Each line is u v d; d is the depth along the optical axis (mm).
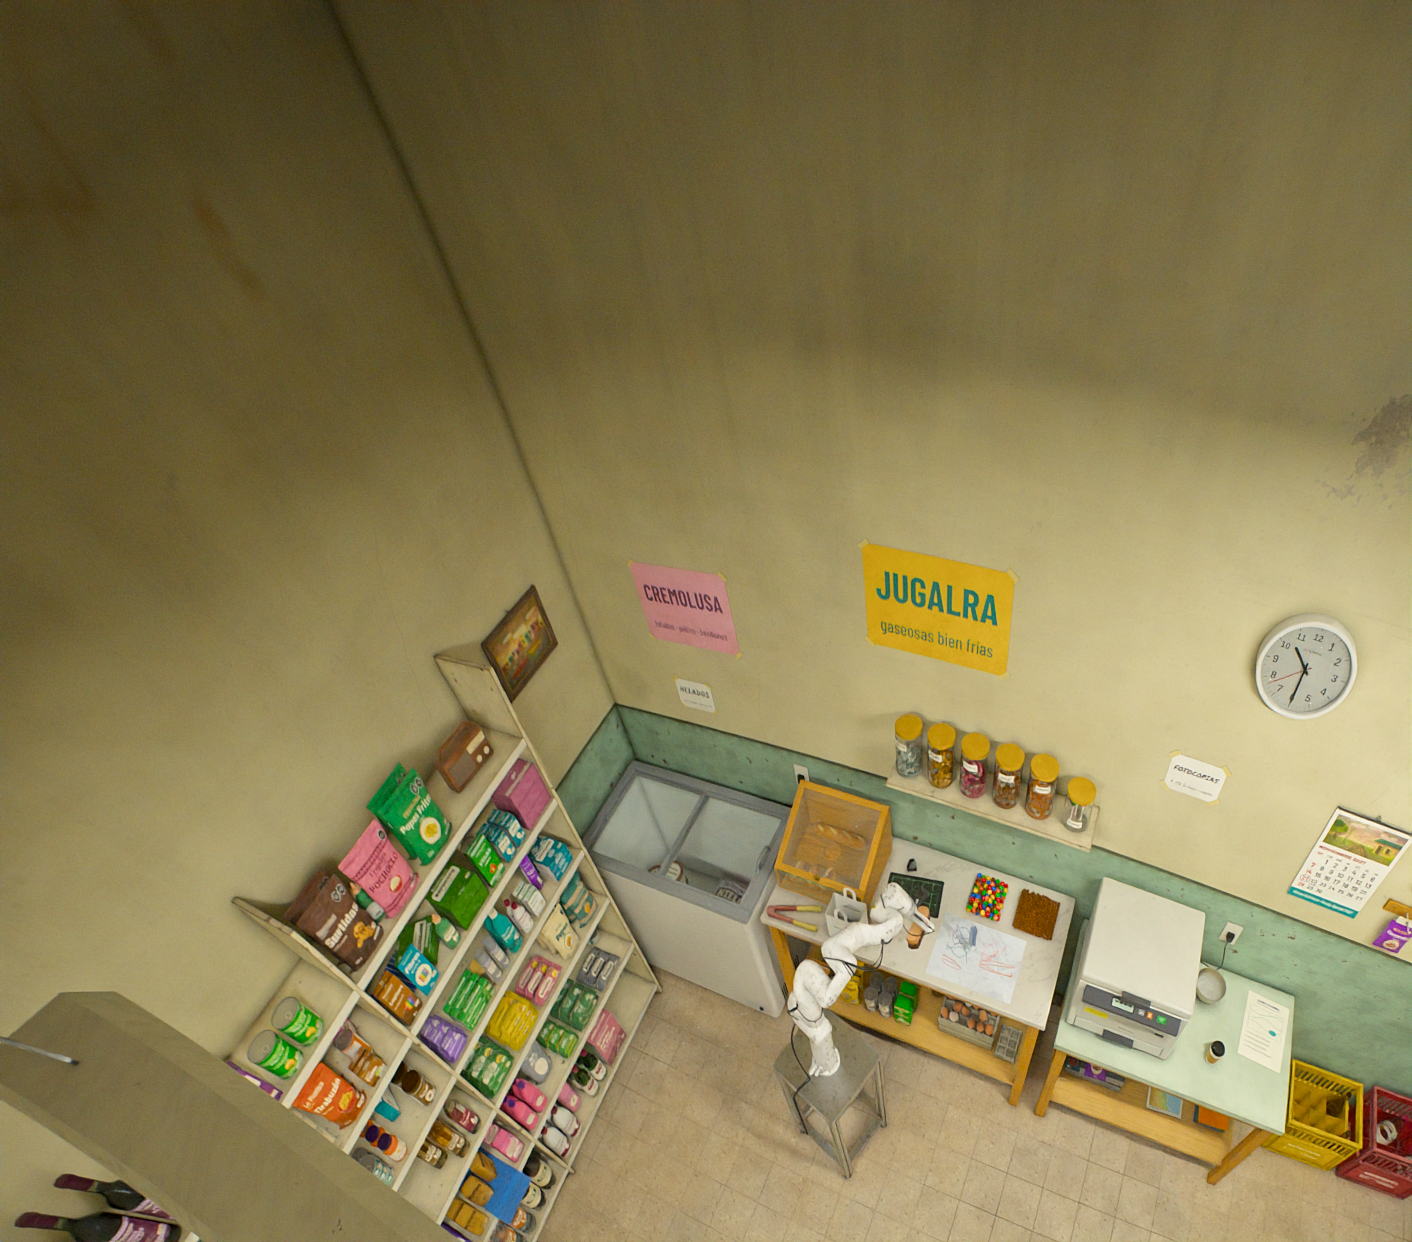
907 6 1213
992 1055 3486
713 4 1317
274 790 1891
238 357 1577
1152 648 2048
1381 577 1587
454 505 2214
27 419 1335
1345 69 1078
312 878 1910
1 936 1452
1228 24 1089
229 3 1473
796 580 2419
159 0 1391
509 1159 3083
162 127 1418
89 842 1535
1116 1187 3340
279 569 1756
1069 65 1184
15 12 1250
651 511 2411
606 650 3119
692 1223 3393
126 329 1419
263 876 1919
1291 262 1250
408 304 1888
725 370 1901
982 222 1404
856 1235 3326
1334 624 1702
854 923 2493
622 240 1714
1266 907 2616
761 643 2721
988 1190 3383
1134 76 1163
